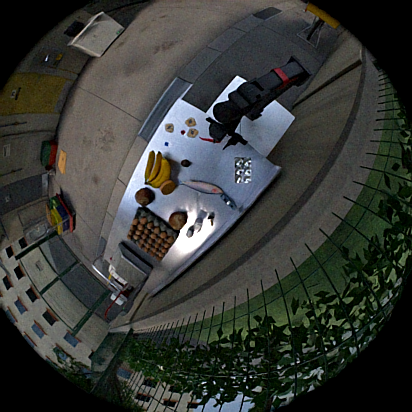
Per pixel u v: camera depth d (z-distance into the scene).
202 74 1.181
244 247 0.468
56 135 1.889
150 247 0.814
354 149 0.207
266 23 0.623
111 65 1.251
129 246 0.930
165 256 0.876
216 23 0.808
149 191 0.756
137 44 1.080
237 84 0.556
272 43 0.804
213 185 0.651
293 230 0.319
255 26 0.713
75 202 2.212
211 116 0.641
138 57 1.177
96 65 1.259
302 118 0.681
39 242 2.145
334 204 0.270
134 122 1.501
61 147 1.928
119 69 1.271
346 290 0.239
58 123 1.787
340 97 0.279
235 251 0.505
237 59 1.030
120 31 0.875
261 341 0.460
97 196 1.981
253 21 0.663
